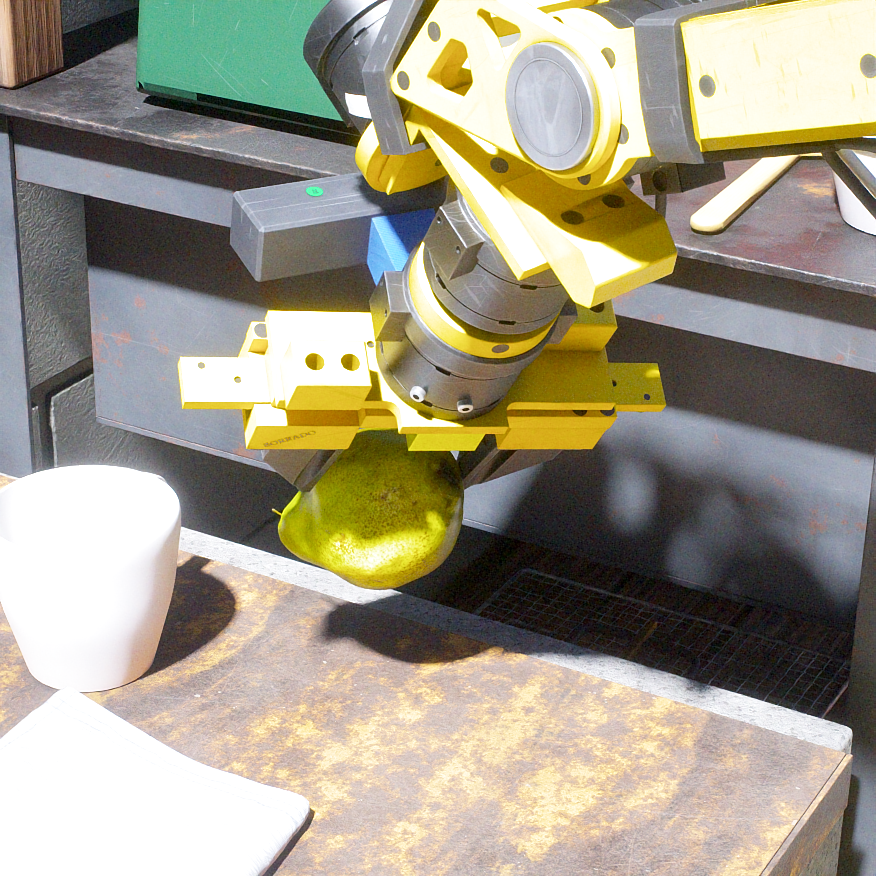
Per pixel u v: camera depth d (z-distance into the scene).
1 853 0.877
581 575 1.883
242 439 1.207
